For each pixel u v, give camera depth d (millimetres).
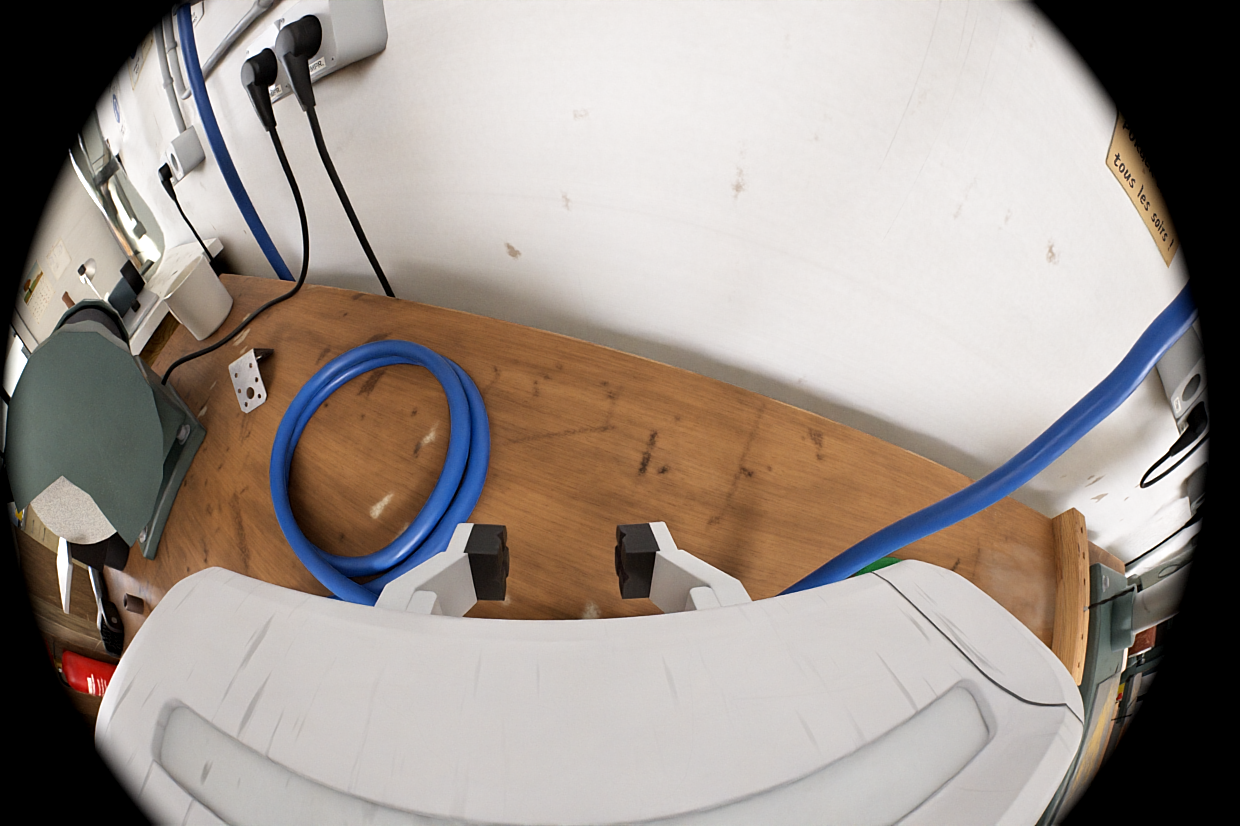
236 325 280
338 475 198
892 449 217
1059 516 164
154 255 602
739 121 148
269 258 315
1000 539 175
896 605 55
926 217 138
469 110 180
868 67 86
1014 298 133
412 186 250
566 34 124
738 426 223
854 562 131
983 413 222
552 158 206
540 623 58
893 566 69
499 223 269
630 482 204
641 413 226
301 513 183
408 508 191
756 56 110
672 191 204
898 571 66
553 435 217
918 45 56
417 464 205
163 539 150
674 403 230
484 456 198
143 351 280
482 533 97
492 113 181
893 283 187
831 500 198
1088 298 78
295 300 291
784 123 138
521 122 185
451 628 54
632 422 223
